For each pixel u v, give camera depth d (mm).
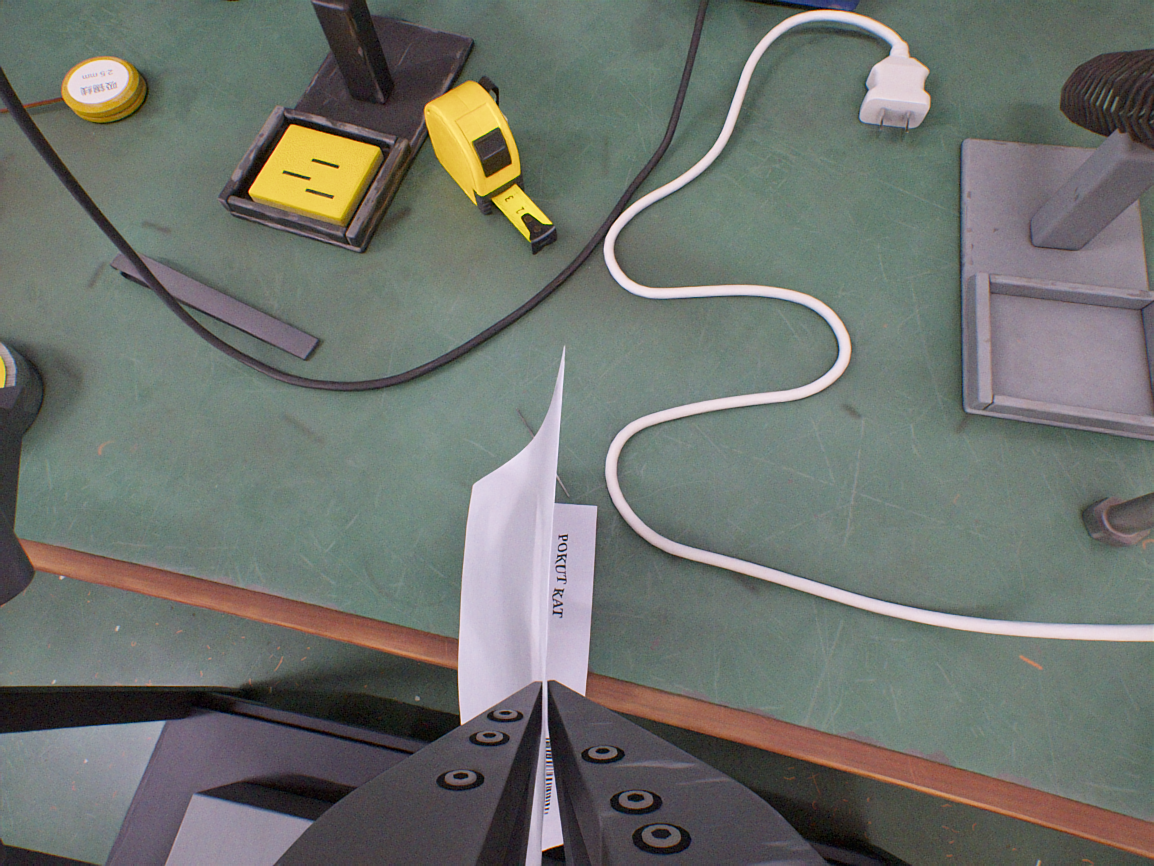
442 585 292
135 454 321
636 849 69
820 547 292
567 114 391
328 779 833
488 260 355
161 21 429
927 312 334
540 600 162
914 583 286
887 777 261
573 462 311
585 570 291
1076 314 323
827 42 403
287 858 67
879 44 401
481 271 353
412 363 334
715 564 286
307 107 392
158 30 427
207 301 342
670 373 326
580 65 405
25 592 1085
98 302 353
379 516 305
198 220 371
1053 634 250
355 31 347
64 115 402
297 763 841
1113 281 329
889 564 289
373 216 356
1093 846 911
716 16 415
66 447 323
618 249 355
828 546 293
